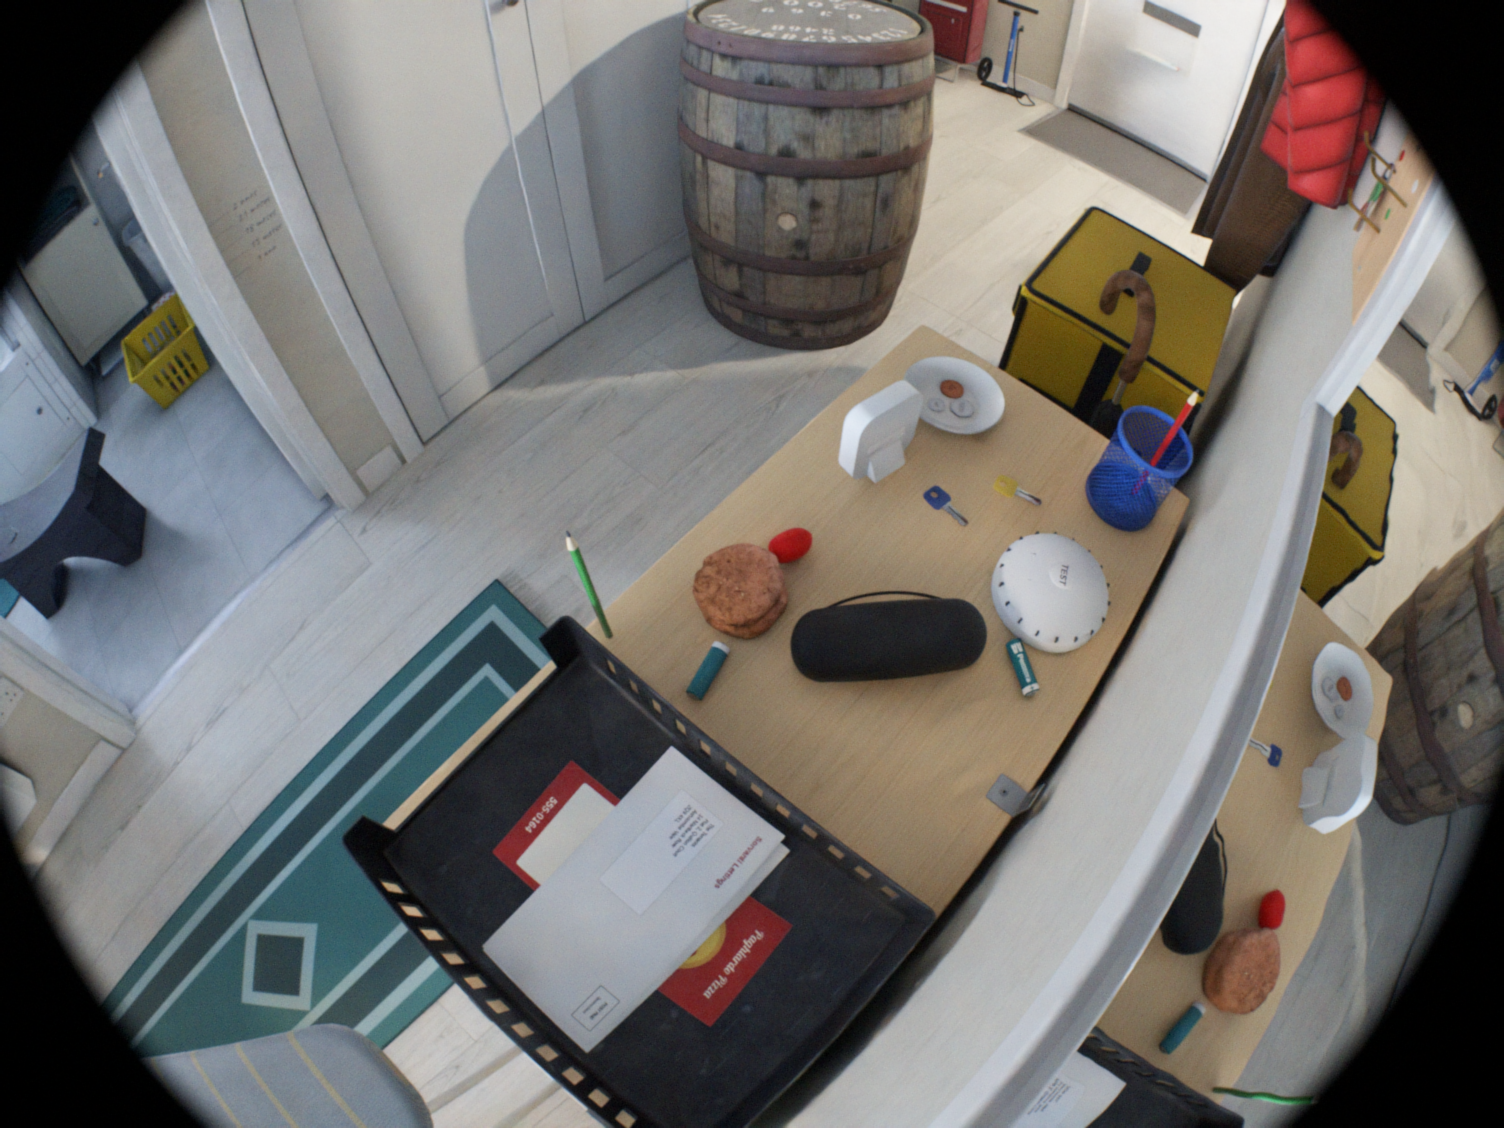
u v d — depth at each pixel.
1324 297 0.447
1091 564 0.582
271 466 1.722
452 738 1.334
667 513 1.614
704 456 1.697
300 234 1.075
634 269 1.960
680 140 1.517
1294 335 0.534
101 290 1.844
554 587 1.519
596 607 0.535
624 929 0.458
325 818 1.228
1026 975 0.254
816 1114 0.322
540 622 1.470
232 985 0.998
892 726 0.546
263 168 0.919
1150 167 2.669
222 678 1.386
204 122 0.754
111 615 1.465
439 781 0.520
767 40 1.134
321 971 1.053
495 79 1.202
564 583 1.524
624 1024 0.423
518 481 1.667
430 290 1.460
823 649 0.540
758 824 0.499
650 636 0.587
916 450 0.686
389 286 1.351
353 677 1.403
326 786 1.265
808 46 1.129
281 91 0.842
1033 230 2.251
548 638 0.523
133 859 1.114
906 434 0.660
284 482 1.690
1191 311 0.836
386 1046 0.988
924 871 0.485
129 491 1.705
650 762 0.529
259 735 1.319
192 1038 0.901
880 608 0.555
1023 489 0.662
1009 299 2.024
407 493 1.657
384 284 1.336
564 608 1.493
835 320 1.780
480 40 1.100
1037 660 0.571
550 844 0.493
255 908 1.104
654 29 1.402
